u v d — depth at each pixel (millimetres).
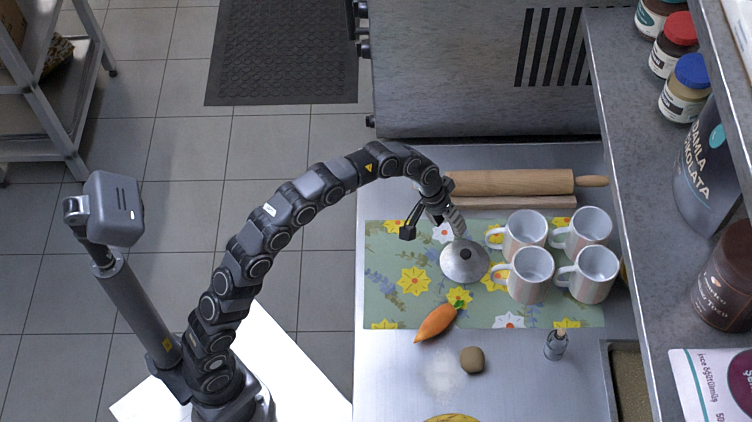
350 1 1734
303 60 3189
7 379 2525
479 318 1587
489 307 1599
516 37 1573
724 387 1007
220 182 2898
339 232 2764
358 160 1274
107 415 2448
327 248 2732
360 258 1672
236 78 3157
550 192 1696
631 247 1169
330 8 3340
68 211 1082
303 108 3068
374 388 1520
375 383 1525
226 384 1440
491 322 1582
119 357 2549
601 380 1510
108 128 3055
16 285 2705
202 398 1454
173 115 3076
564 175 1686
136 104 3114
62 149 2714
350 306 2612
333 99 3081
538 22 1539
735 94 802
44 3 2638
